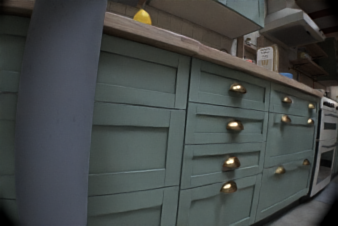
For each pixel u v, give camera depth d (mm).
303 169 1083
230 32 1378
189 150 587
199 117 615
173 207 560
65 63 200
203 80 621
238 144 709
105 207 454
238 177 717
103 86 448
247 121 746
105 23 407
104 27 416
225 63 628
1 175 337
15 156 195
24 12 337
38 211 186
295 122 967
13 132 357
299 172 1050
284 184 948
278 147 888
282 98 895
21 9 323
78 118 217
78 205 222
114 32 442
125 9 1037
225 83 675
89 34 221
